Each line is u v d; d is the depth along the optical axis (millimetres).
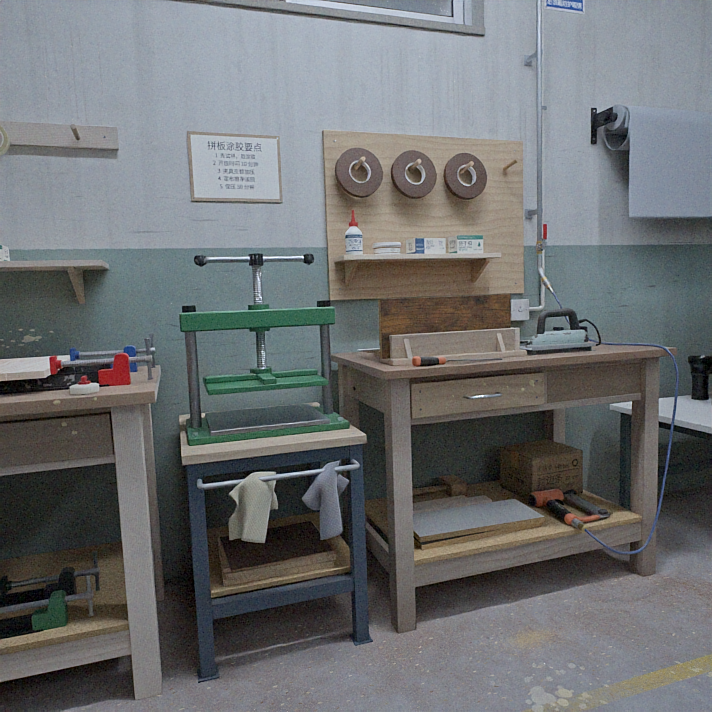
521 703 1356
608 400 1839
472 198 2172
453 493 2140
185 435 1629
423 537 1733
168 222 1901
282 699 1400
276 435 1570
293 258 1673
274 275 2027
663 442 2665
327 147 2028
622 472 2428
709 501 2582
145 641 1410
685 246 2602
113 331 1878
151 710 1379
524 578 1949
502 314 1783
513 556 1765
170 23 1849
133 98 1835
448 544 1744
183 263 1928
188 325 1572
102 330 1867
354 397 1973
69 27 1761
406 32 2100
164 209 1894
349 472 1568
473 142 2204
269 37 1950
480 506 1959
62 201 1798
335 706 1369
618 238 2481
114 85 1815
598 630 1635
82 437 1325
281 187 2003
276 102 1976
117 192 1845
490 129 2242
